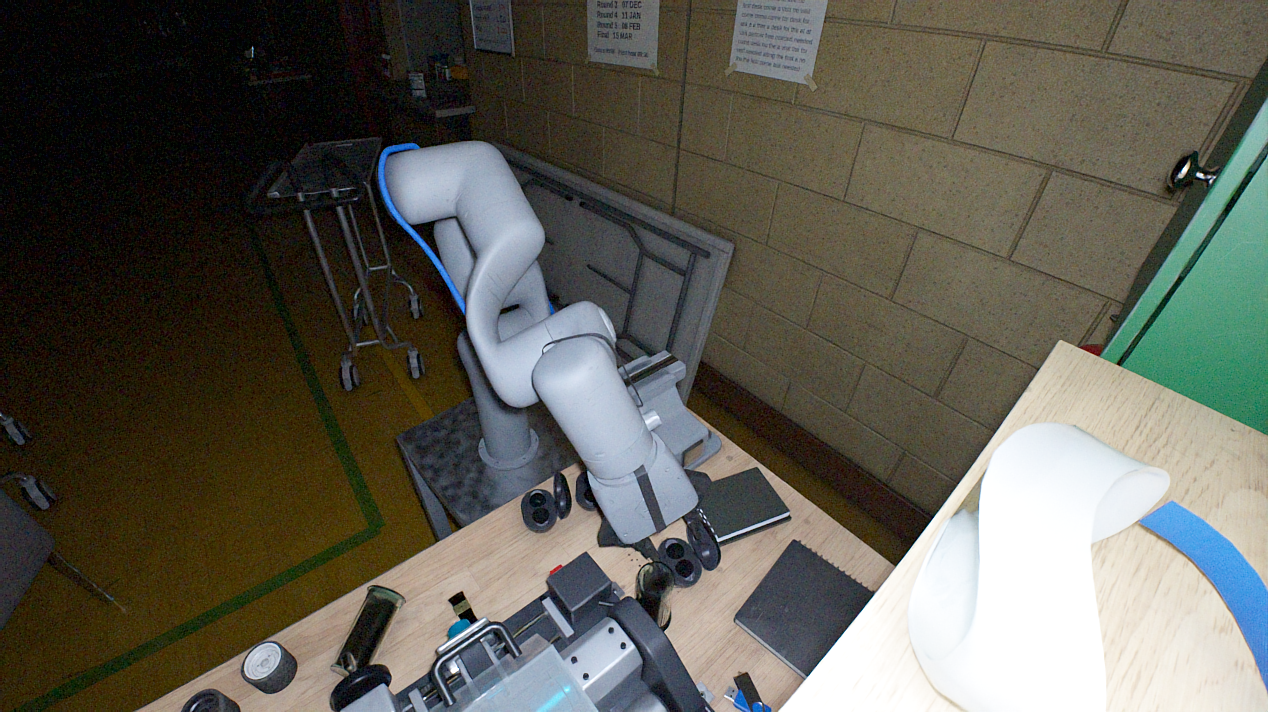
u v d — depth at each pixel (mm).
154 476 1736
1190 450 291
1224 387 371
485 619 468
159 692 1163
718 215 1751
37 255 3291
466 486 937
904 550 1572
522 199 556
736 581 619
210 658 1246
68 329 2510
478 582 612
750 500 701
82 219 3859
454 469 969
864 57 1168
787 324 1691
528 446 997
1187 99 750
